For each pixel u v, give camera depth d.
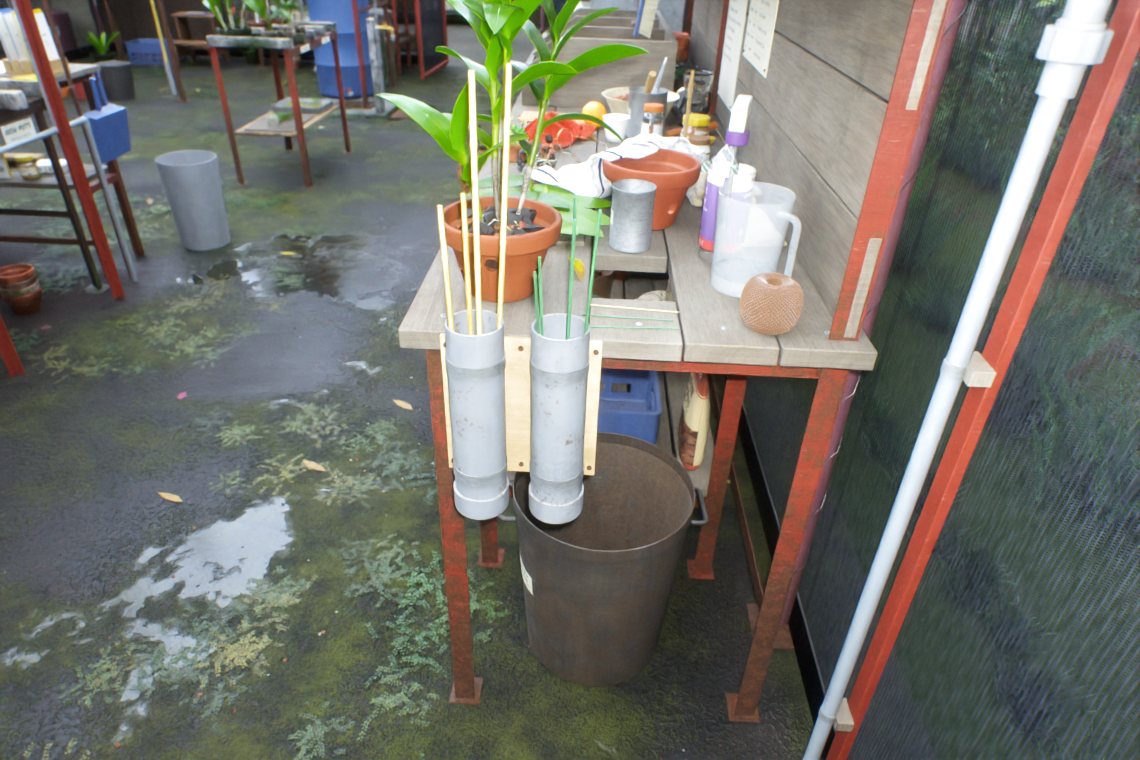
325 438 2.195
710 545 1.717
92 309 2.855
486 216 1.048
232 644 1.569
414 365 2.566
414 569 1.761
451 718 1.438
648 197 1.198
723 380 2.539
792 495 1.149
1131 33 0.579
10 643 1.555
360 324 2.814
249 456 2.113
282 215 3.804
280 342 2.678
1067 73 0.597
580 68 1.016
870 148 0.931
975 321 0.724
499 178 1.004
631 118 1.887
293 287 3.076
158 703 1.448
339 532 1.863
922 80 0.820
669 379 2.025
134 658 1.533
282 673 1.512
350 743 1.389
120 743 1.376
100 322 2.767
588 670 1.471
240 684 1.488
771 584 1.257
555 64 0.983
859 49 0.989
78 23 7.456
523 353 0.992
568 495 1.031
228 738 1.390
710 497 1.639
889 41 0.887
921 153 1.069
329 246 3.467
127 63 5.989
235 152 4.121
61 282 3.052
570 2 0.990
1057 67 0.599
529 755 1.379
